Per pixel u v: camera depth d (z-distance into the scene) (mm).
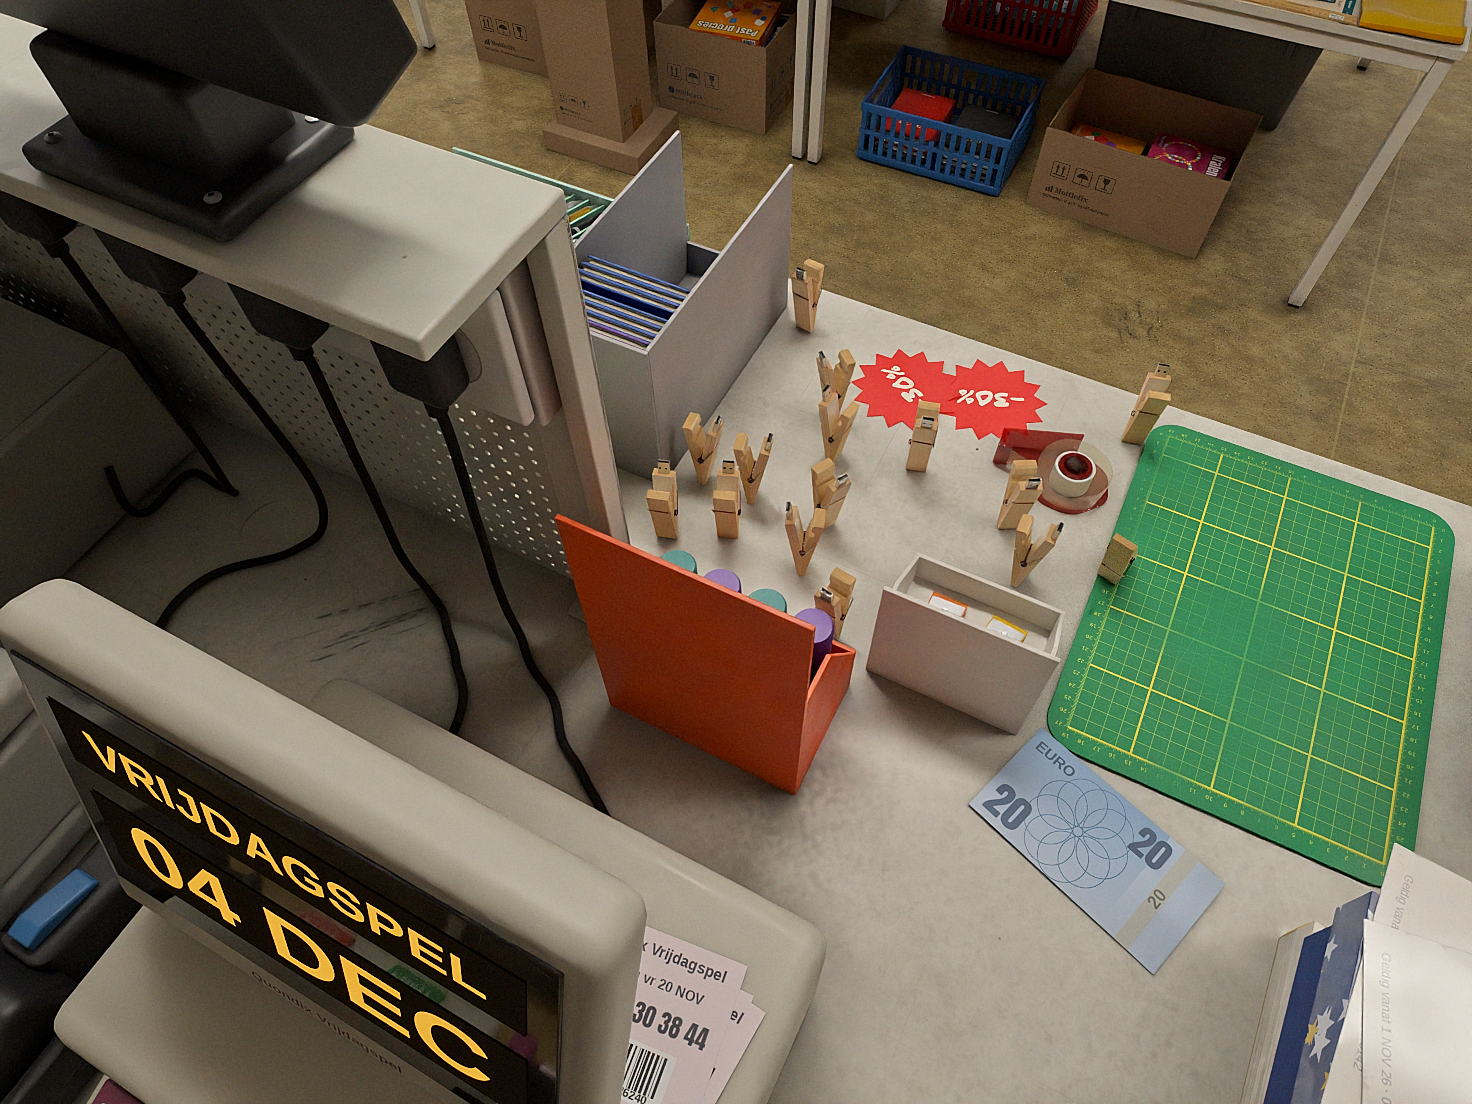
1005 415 767
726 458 748
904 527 710
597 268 681
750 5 2657
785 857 579
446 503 691
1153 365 2189
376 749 304
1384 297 2298
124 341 597
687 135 2697
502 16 2768
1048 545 629
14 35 462
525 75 2874
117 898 521
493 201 387
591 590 503
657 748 619
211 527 720
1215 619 660
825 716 585
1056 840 580
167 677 312
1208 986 537
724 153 2649
